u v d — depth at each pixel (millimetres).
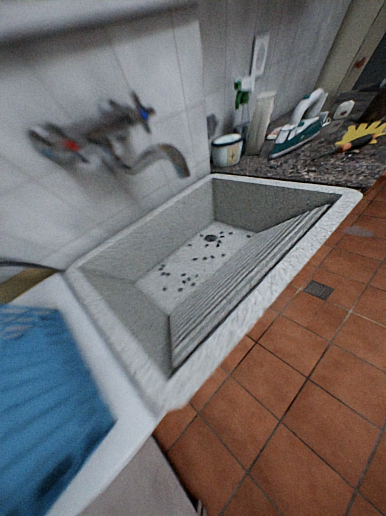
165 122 325
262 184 422
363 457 560
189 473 627
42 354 281
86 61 205
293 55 532
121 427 198
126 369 246
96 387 229
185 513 512
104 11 184
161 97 290
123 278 544
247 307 228
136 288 576
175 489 554
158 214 452
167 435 708
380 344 734
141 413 202
